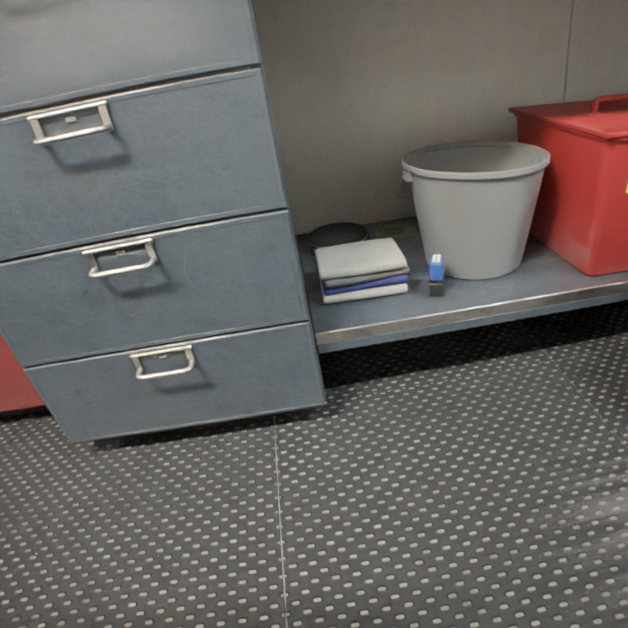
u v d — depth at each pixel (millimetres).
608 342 1037
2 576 701
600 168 813
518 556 643
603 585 587
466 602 597
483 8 1094
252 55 553
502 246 939
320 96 1175
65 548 738
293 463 858
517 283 964
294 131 1218
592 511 685
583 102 1056
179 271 706
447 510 730
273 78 1137
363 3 1061
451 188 869
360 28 1093
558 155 937
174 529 756
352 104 1196
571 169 904
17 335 729
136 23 515
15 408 988
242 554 704
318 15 1066
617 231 884
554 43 1157
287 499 789
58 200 620
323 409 976
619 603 564
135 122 579
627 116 863
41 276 679
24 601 661
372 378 1042
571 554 632
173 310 741
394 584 634
